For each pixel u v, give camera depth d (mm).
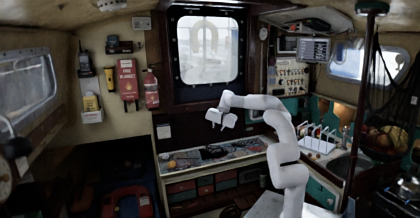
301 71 1993
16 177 629
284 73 1916
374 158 1208
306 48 1640
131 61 1345
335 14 1188
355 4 953
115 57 1340
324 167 1329
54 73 1009
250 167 1778
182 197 1507
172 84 1539
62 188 1183
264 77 1856
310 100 2099
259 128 1934
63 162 1717
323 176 1327
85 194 1494
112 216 1306
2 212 626
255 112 1885
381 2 872
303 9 1269
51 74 998
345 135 1582
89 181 1745
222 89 1753
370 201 1242
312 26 1422
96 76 1314
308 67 2019
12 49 624
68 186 1270
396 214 1058
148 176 1903
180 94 1615
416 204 1063
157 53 1448
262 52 1794
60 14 728
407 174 1066
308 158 1440
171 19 1467
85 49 1217
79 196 1455
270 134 1855
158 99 1454
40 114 865
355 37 1432
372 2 880
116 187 1760
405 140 1159
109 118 1403
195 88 1654
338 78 1762
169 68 1487
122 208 1508
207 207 1502
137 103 1431
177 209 1462
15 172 628
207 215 1535
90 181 1750
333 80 1826
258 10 1554
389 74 1262
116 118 1423
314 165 1390
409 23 1045
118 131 1446
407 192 1059
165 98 1522
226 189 1685
